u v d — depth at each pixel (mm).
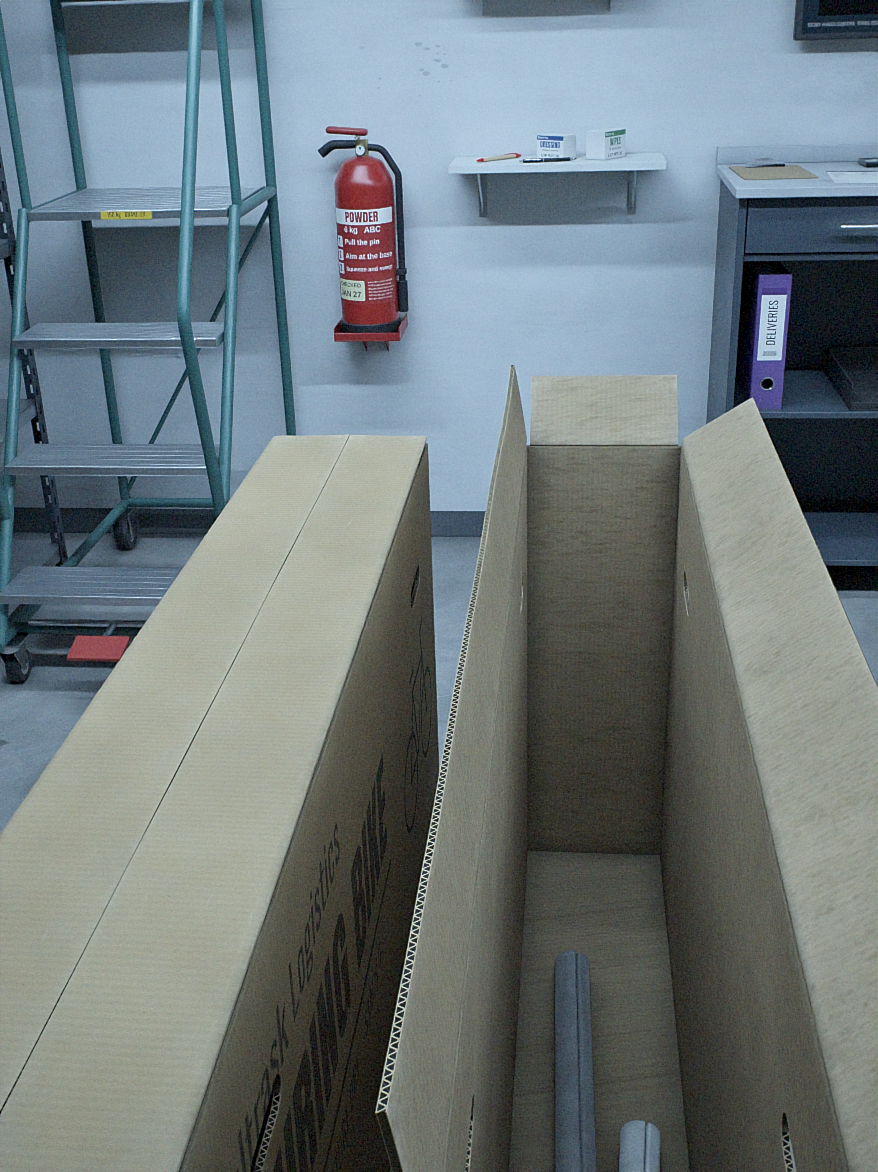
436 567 3500
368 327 3296
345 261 3251
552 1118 1762
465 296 3403
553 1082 1821
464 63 3163
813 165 3104
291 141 3283
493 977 1262
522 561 1847
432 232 3342
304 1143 1132
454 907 889
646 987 1989
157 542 3726
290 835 1062
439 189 3295
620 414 1998
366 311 3281
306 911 1124
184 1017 873
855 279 3260
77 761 1174
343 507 1743
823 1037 839
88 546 3357
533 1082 1822
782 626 1307
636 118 3176
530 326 3419
